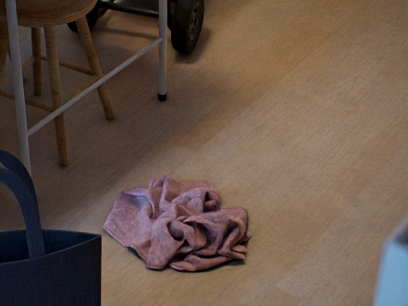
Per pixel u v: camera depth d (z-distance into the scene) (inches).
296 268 103.02
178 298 99.38
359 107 124.64
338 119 122.63
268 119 122.22
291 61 132.01
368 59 132.90
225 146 117.96
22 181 78.98
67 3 106.81
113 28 136.89
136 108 123.14
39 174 113.14
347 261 104.00
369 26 139.20
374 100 125.87
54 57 108.42
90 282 87.28
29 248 82.82
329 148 118.24
